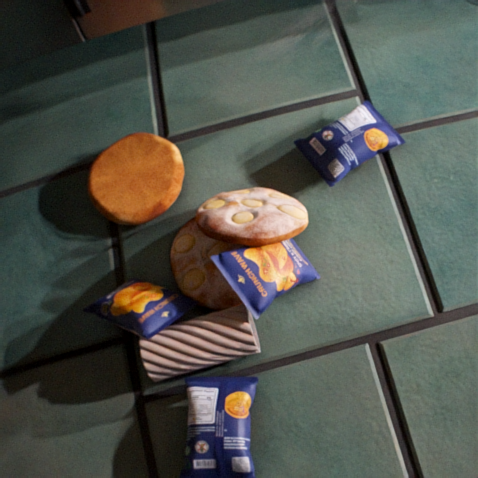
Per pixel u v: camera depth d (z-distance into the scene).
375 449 0.824
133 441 0.820
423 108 1.015
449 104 1.019
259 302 0.806
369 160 0.978
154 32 1.077
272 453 0.820
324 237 0.930
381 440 0.829
